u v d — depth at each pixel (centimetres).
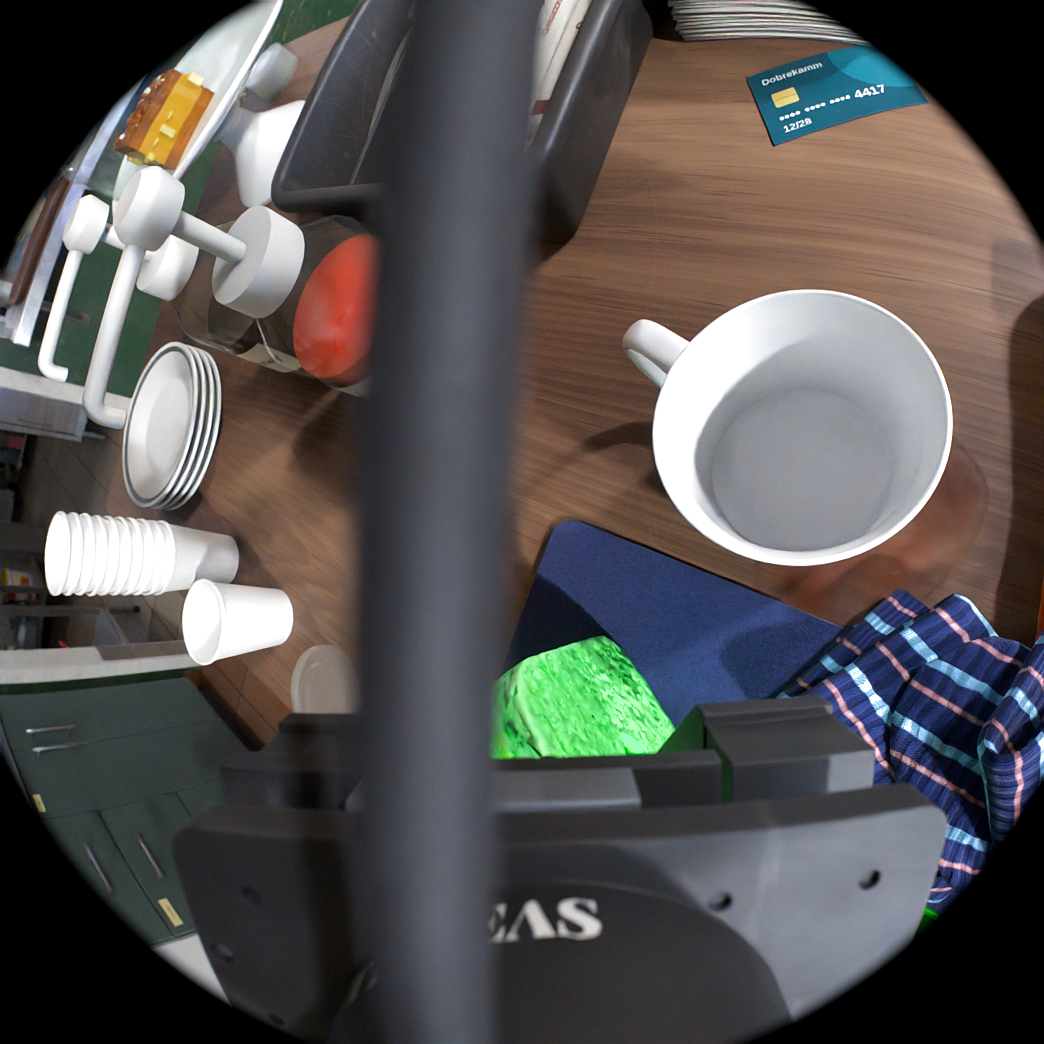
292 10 143.7
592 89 24.6
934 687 16.3
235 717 194.7
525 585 28.3
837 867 5.5
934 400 12.2
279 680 38.6
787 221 23.1
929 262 19.8
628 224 27.4
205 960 93.7
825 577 21.0
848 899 5.5
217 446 47.0
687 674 23.1
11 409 251.2
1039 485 17.1
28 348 126.0
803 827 5.5
